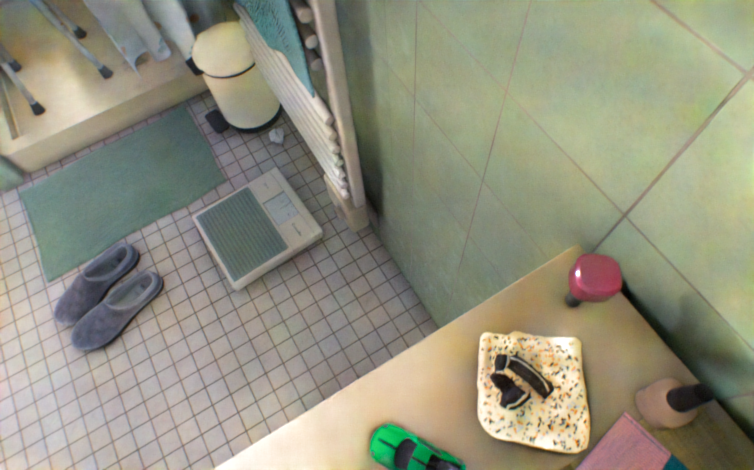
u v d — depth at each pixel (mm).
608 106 331
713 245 310
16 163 1494
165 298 1334
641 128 315
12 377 1265
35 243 1436
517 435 328
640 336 392
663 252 355
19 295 1366
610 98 326
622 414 367
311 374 1221
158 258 1389
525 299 411
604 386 377
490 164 530
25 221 1472
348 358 1232
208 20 1461
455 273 860
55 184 1518
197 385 1226
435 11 473
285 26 658
